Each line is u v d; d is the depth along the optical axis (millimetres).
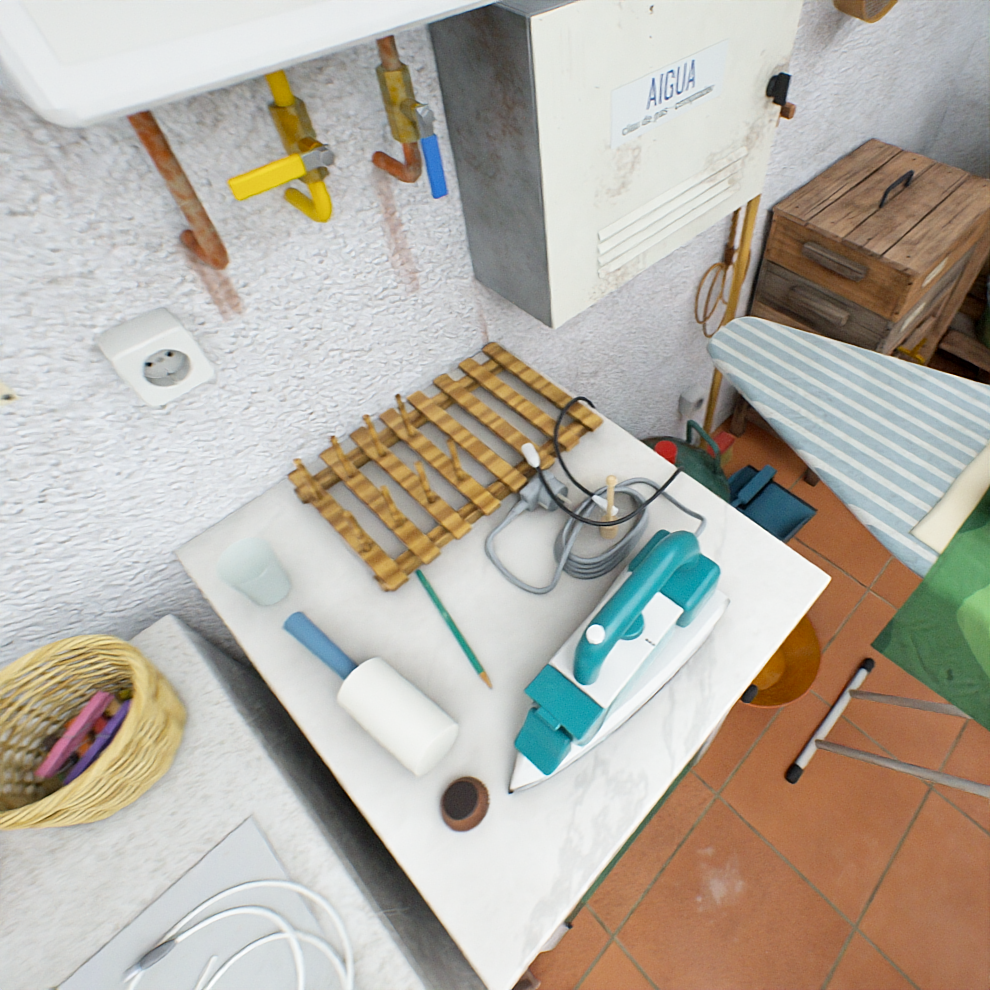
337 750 596
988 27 1770
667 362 1451
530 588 694
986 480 773
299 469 689
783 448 1933
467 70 611
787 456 1914
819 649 1443
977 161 1975
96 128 476
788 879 1252
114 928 523
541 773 564
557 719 536
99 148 484
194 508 722
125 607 727
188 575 768
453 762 590
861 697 1422
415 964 525
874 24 1292
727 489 1358
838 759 1388
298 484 751
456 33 592
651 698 621
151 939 515
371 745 599
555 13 533
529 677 640
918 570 702
